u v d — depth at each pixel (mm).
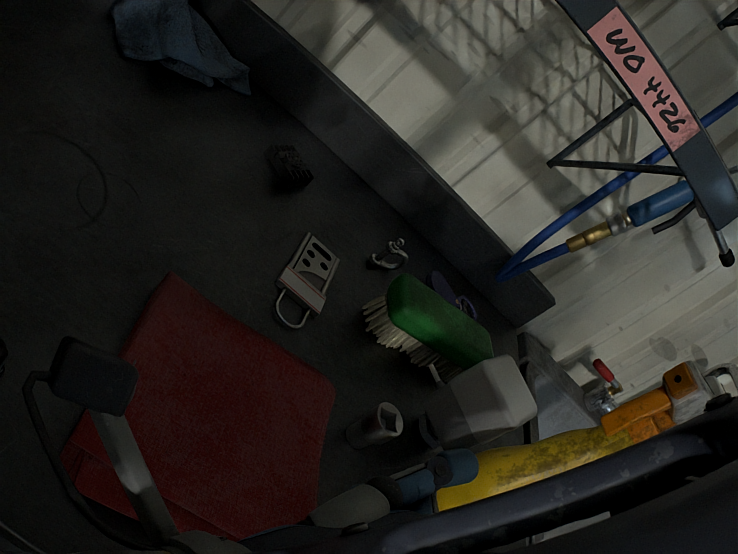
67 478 129
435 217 722
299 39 685
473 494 331
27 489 229
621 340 860
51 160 361
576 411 812
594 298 819
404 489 204
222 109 570
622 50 312
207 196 470
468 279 770
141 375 299
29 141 353
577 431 328
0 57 370
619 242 735
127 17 503
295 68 639
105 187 387
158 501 149
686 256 737
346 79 707
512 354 740
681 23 545
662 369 872
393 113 722
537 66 636
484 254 739
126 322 337
